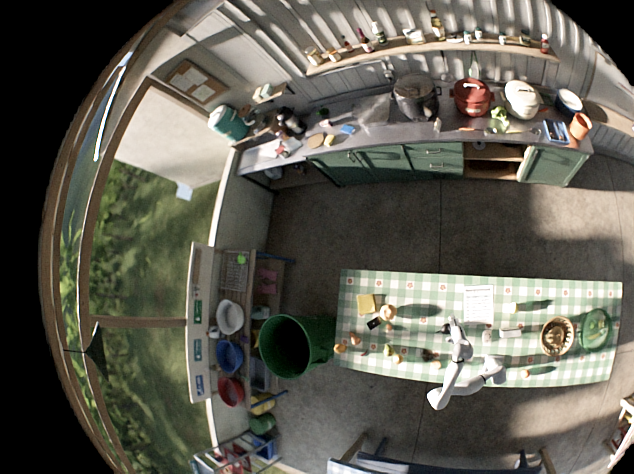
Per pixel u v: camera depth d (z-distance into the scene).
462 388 1.193
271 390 2.807
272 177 3.102
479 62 1.353
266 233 3.334
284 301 3.125
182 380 3.973
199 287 2.282
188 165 3.449
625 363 1.446
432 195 2.595
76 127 0.289
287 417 2.932
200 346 2.276
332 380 2.761
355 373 2.671
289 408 2.934
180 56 1.150
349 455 2.055
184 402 3.937
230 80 1.694
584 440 1.469
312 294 2.983
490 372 1.238
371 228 2.807
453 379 1.120
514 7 0.635
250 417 2.928
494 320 1.575
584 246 1.902
